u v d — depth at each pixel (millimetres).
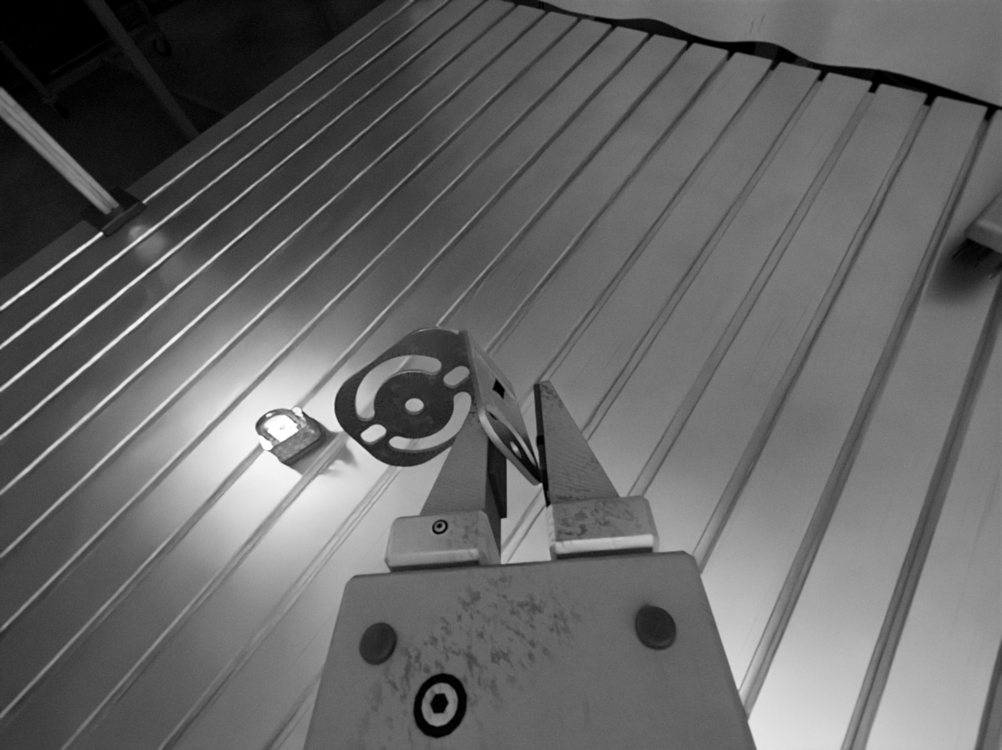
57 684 355
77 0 2310
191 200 624
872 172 505
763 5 609
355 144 650
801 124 554
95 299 552
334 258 538
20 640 374
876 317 422
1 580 400
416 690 75
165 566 389
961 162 497
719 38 652
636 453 388
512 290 486
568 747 67
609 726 68
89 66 2149
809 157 527
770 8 610
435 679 76
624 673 72
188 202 623
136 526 409
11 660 367
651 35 1393
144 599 378
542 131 605
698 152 552
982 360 398
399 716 73
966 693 291
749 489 364
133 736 333
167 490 422
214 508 409
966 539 331
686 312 448
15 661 367
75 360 510
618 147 573
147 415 464
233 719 331
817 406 389
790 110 568
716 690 69
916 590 320
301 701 337
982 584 317
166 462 436
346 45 772
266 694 336
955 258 442
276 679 339
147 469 435
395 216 560
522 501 380
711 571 340
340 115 678
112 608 386
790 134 548
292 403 451
